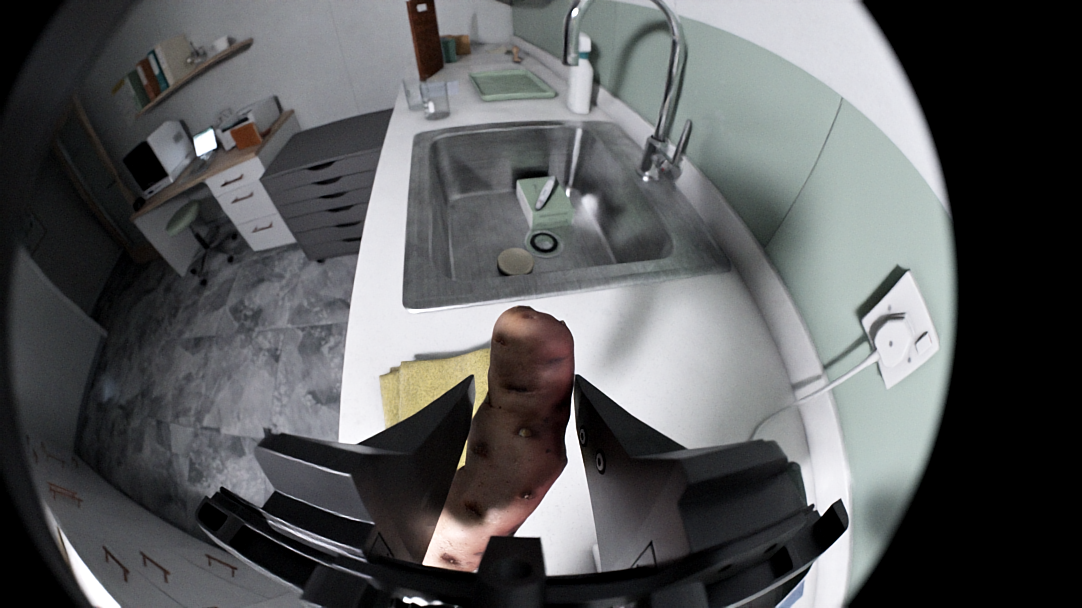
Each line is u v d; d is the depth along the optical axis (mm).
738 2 153
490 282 381
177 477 967
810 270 207
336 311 1501
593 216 672
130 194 1468
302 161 1166
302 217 1375
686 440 240
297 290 1616
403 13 1196
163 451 1047
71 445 835
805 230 207
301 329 1459
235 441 1114
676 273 356
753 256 309
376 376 326
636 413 269
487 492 92
